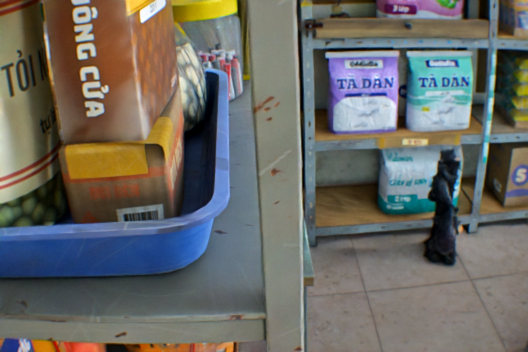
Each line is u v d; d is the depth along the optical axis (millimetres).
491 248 2288
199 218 280
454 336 1817
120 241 286
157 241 288
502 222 2472
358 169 2667
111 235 274
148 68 307
